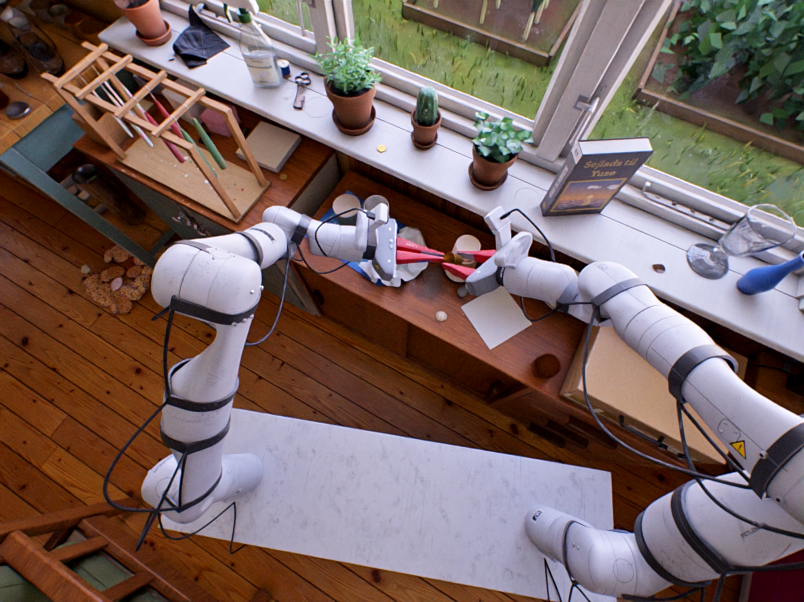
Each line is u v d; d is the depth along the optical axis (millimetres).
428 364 1529
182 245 421
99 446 1603
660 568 472
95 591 962
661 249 874
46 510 1512
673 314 450
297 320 1823
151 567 1200
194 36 1106
